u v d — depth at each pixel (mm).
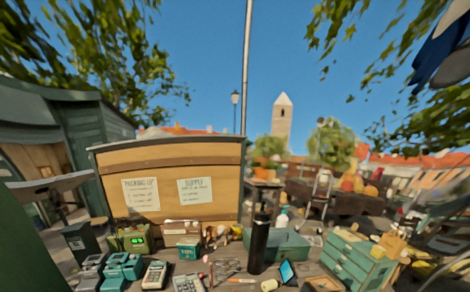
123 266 665
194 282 658
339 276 1774
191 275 695
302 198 3498
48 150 3892
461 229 1770
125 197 880
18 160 3149
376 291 1580
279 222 986
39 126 2377
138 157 767
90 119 2527
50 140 2528
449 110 2288
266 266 779
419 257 1470
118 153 733
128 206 915
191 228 855
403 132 3050
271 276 716
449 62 920
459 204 203
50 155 3974
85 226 783
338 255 1764
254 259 669
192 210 995
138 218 848
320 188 2985
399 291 1622
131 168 786
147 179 844
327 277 688
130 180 830
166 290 645
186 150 787
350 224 3547
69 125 2501
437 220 4008
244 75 587
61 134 2512
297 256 789
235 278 706
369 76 3538
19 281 520
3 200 475
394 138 3249
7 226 484
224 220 1066
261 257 662
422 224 2607
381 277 1435
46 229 3592
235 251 895
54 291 717
